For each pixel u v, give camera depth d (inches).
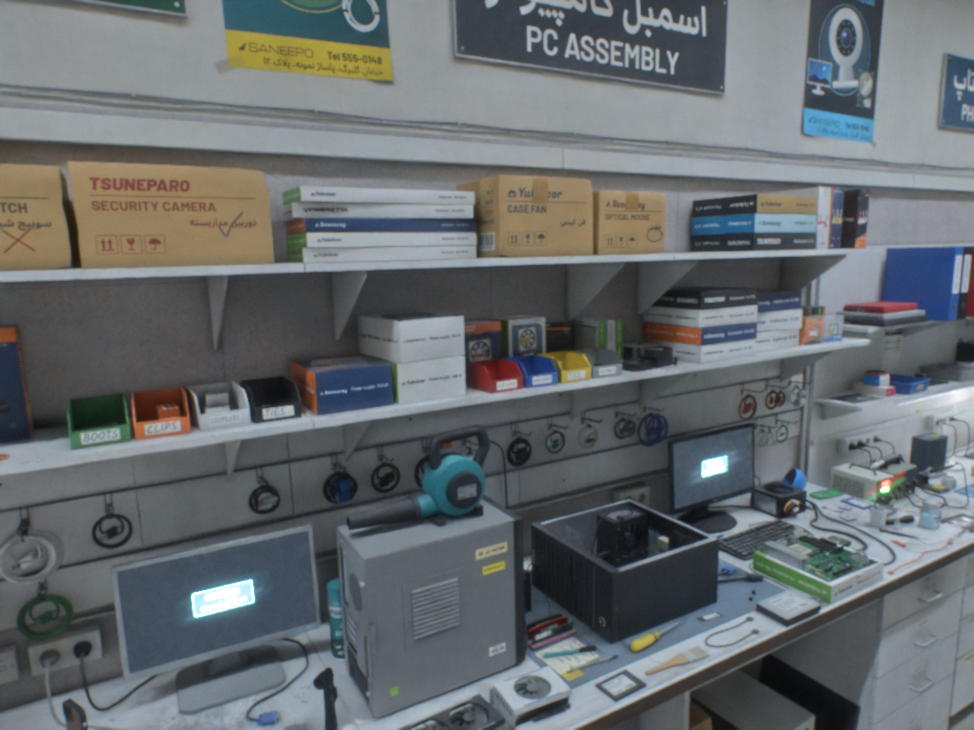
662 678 62.60
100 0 56.19
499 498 84.07
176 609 59.69
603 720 57.69
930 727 94.69
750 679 92.04
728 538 90.31
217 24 61.44
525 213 68.08
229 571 61.61
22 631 58.35
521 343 76.70
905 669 88.38
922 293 114.84
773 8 97.87
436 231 66.77
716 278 99.54
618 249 74.86
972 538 90.77
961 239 133.90
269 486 67.62
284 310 68.01
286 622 64.49
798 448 115.92
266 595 63.39
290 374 69.24
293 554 64.31
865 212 98.46
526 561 87.06
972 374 125.59
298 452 70.07
